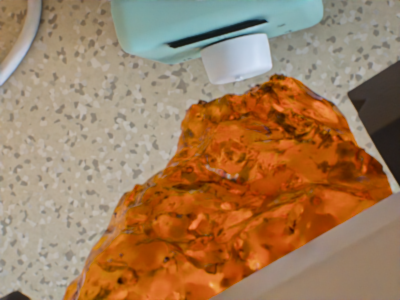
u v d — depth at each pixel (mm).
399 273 54
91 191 429
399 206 61
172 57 383
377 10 406
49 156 433
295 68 412
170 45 349
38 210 434
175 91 422
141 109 425
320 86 410
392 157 97
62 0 431
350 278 56
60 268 432
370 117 99
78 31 429
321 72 410
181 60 399
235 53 364
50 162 433
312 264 60
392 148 96
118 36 348
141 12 344
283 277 61
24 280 435
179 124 422
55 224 432
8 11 435
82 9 429
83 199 430
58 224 432
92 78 429
